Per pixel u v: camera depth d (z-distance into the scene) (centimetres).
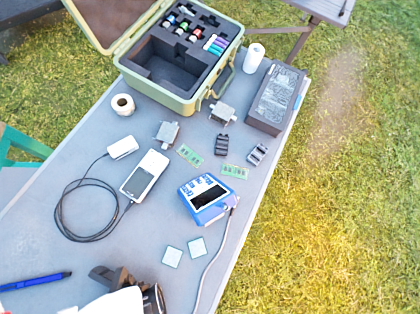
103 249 44.3
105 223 45.9
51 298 40.6
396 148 131.9
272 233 106.8
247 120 56.1
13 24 112.2
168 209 48.3
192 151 53.4
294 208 112.3
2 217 44.2
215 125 56.7
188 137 54.7
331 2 60.4
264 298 96.5
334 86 143.0
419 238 114.2
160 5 56.5
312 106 135.3
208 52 54.0
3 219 44.1
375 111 139.8
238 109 59.2
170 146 53.0
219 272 45.2
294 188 115.7
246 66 61.6
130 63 50.4
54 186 47.3
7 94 116.2
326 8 59.3
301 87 64.1
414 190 121.4
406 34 168.2
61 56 127.9
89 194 47.6
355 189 119.6
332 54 152.9
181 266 44.8
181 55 57.8
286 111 55.1
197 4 59.0
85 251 43.8
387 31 165.3
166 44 54.3
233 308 94.3
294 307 96.8
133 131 53.7
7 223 44.0
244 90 61.5
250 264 99.5
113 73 127.9
